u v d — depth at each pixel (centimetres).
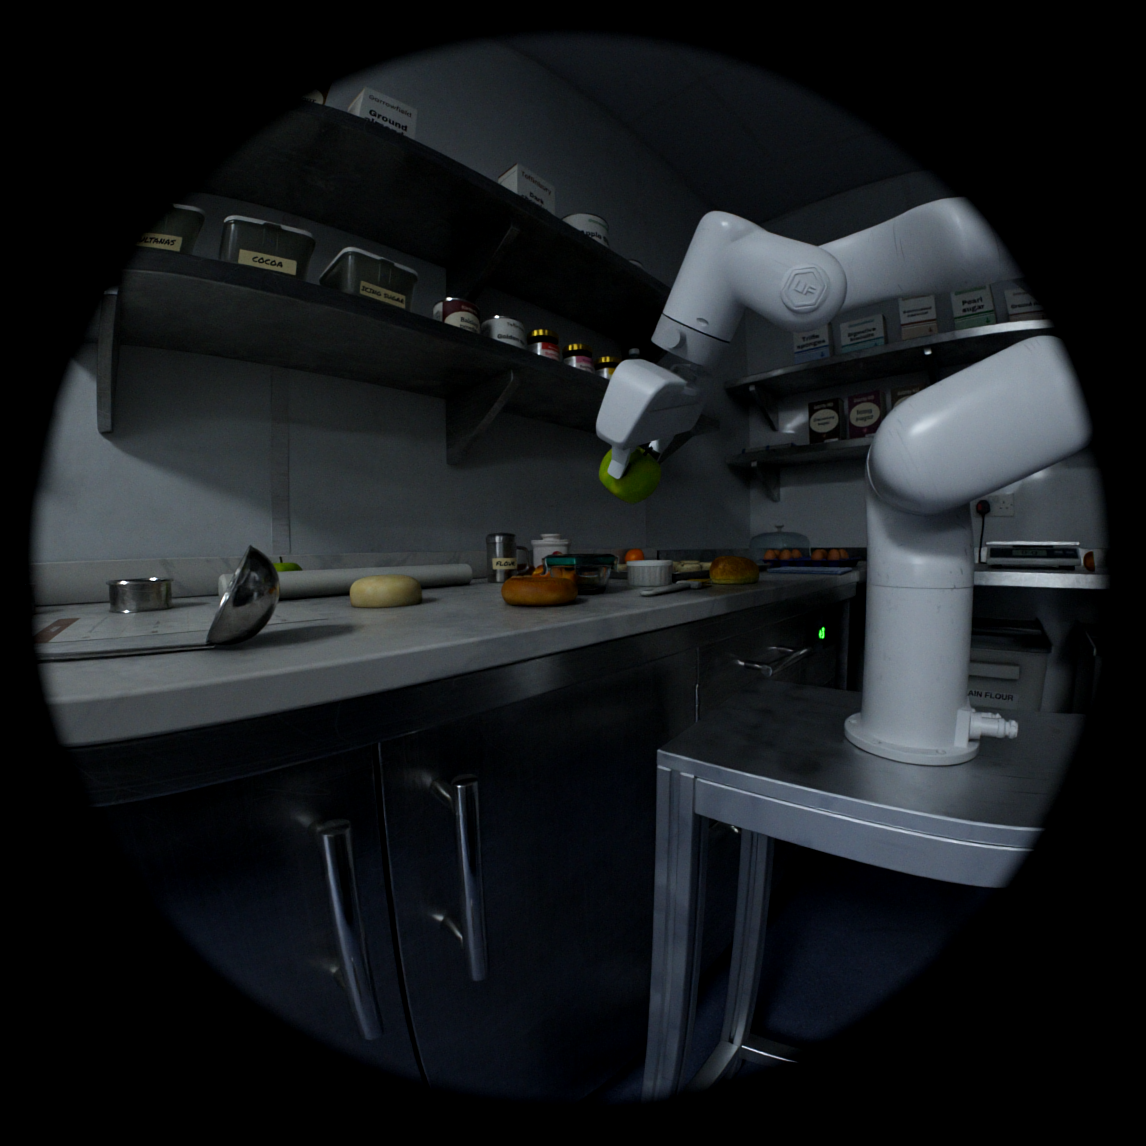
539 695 45.6
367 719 33.7
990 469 30.6
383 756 37.1
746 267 38.9
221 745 27.0
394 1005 37.0
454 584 94.8
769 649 89.9
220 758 26.9
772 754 42.3
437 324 80.0
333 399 96.0
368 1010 29.6
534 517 135.5
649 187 172.9
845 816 34.2
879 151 157.6
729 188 194.9
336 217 89.7
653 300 131.4
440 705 38.0
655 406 46.0
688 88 140.6
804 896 119.4
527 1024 48.2
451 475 116.4
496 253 98.7
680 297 43.0
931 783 34.4
